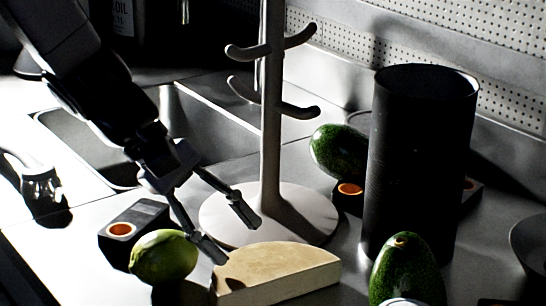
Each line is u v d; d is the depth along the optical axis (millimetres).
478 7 953
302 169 997
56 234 840
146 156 614
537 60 898
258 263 748
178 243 738
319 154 932
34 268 781
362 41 1139
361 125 998
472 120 731
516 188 955
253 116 1151
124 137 668
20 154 930
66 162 998
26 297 989
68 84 647
